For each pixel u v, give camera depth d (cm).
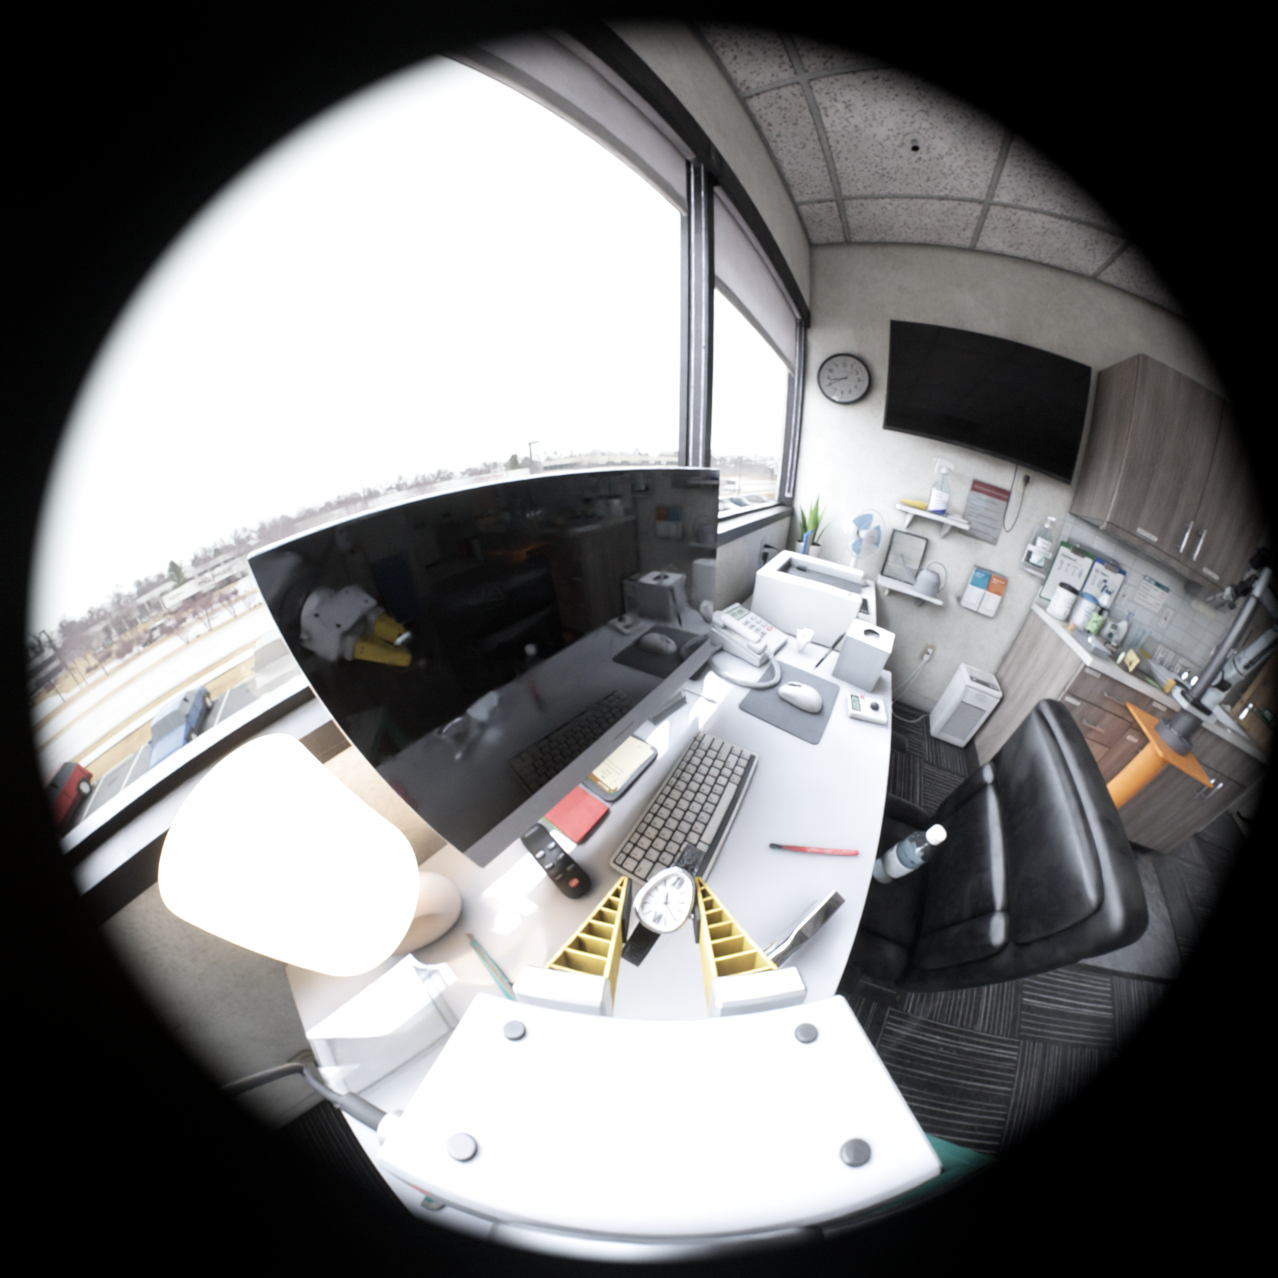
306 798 11.3
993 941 16.0
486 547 19.9
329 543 11.2
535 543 23.3
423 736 19.2
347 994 12.7
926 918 32.2
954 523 96.3
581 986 5.7
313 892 8.9
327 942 8.4
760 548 126.8
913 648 145.3
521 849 37.0
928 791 106.6
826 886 31.3
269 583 8.8
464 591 19.5
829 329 95.1
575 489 24.6
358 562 12.9
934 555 119.2
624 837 40.0
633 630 38.5
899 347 75.8
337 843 12.3
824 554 158.4
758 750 53.7
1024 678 87.1
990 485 86.0
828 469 135.2
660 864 35.3
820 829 39.1
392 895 15.1
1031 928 12.1
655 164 19.1
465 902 28.7
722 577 100.2
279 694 21.3
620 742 44.3
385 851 16.9
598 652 34.2
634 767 49.9
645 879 33.7
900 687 158.8
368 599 14.0
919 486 110.0
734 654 79.6
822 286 82.8
